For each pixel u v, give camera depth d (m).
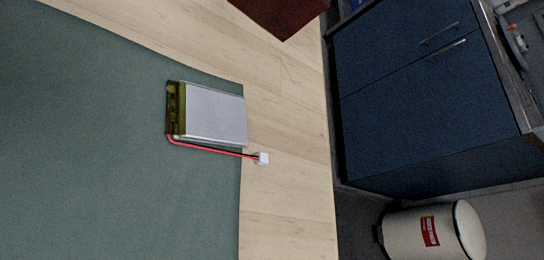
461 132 1.173
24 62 0.125
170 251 0.137
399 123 1.391
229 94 0.189
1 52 0.121
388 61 1.537
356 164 1.511
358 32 1.761
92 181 0.128
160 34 0.176
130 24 0.166
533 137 1.043
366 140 1.505
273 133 0.209
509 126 1.057
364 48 1.689
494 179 1.490
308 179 0.216
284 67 0.241
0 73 0.119
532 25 1.535
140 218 0.135
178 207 0.146
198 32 0.195
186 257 0.141
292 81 0.242
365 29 1.724
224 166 0.171
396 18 1.574
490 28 1.199
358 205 1.669
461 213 1.433
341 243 1.480
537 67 1.469
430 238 1.480
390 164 1.368
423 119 1.307
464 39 1.222
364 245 1.588
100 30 0.150
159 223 0.139
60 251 0.113
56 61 0.133
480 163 1.280
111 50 0.151
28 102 0.122
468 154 1.186
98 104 0.139
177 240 0.141
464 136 1.161
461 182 1.535
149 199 0.140
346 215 1.575
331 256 0.206
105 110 0.140
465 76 1.221
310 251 0.195
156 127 0.153
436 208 1.537
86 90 0.137
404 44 1.491
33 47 0.129
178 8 0.191
